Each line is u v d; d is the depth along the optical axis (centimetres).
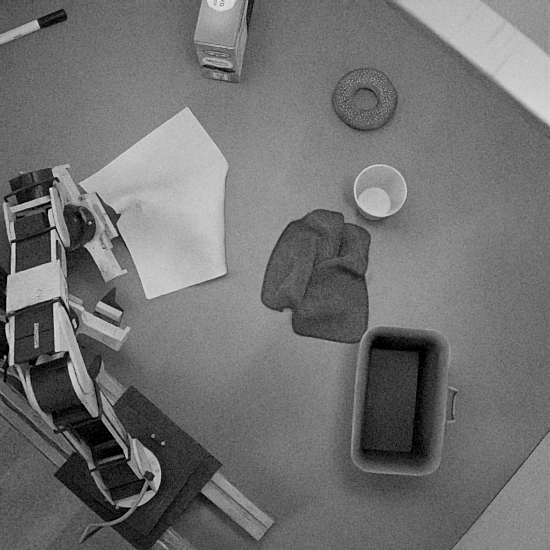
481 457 153.3
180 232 154.1
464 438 153.6
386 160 158.5
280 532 152.2
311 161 158.6
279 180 158.3
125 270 145.0
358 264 152.3
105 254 143.1
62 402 111.7
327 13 161.3
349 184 158.1
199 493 152.9
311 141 159.0
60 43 161.1
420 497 152.7
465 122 159.2
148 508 146.7
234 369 155.0
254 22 161.2
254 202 157.9
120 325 155.9
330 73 160.2
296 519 152.4
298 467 153.3
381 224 157.4
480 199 157.8
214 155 158.3
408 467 140.4
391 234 157.2
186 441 149.3
